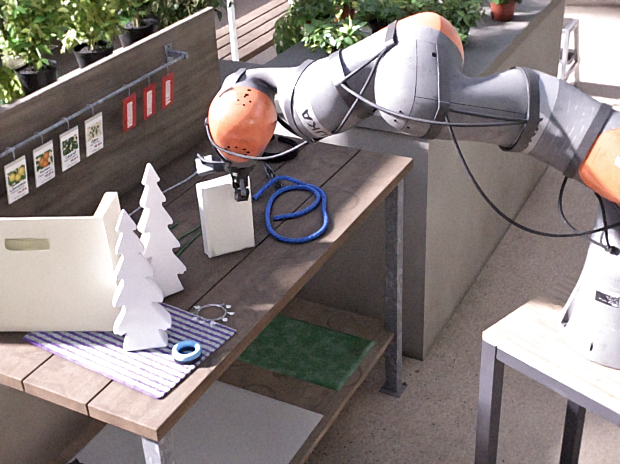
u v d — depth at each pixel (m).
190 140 2.541
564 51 4.437
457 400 2.757
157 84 2.350
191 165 2.453
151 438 1.562
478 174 3.067
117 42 6.013
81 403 1.615
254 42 4.490
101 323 1.776
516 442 2.589
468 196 3.012
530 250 3.494
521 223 3.678
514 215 3.689
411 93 1.389
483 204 3.208
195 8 3.013
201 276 1.961
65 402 1.639
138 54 2.255
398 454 2.569
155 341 1.726
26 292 1.755
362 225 2.782
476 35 3.123
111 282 1.724
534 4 3.413
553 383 1.596
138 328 1.709
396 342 2.696
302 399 2.434
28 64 2.951
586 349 1.598
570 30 4.404
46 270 1.724
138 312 1.693
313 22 2.810
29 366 1.712
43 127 2.008
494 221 3.405
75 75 2.069
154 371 1.675
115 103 2.214
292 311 2.795
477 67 2.847
